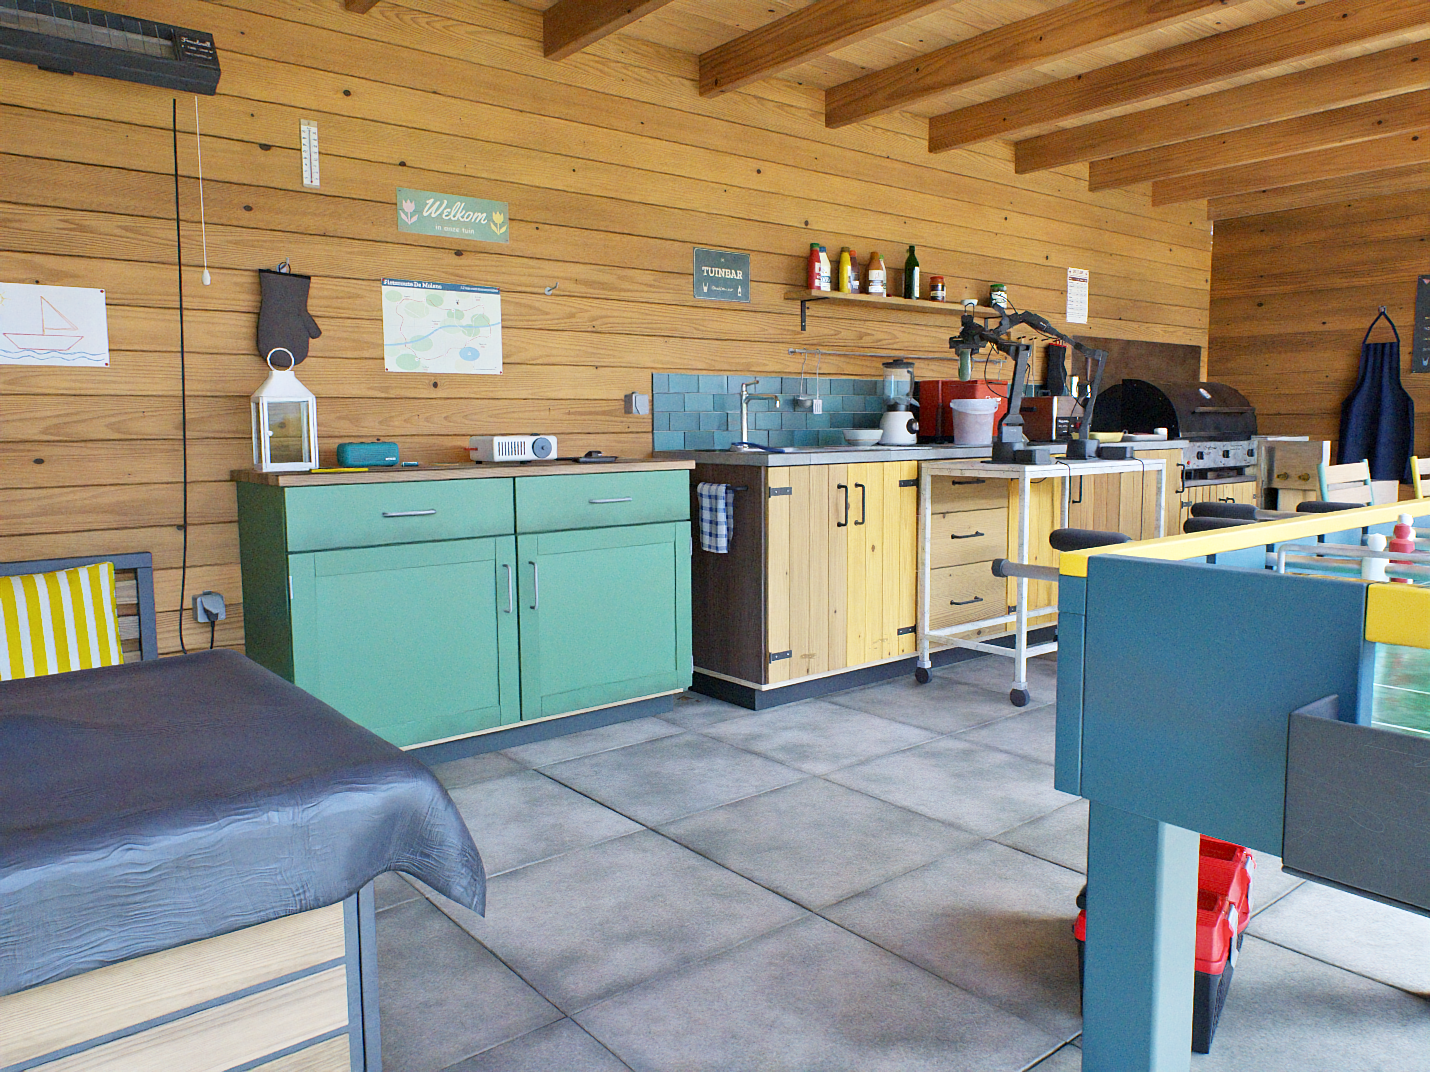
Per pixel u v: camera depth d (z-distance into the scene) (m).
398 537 2.951
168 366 2.958
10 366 2.723
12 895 0.955
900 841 2.552
